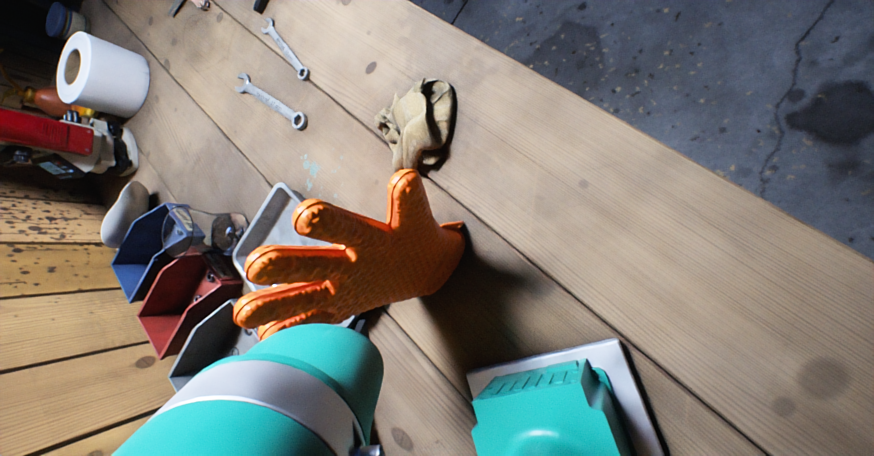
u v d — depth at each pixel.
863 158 0.927
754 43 1.043
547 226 0.419
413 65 0.518
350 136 0.558
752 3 1.053
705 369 0.345
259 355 0.132
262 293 0.254
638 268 0.376
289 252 0.242
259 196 0.637
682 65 1.117
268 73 0.653
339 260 0.284
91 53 0.737
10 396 0.494
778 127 1.005
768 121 1.015
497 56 0.463
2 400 0.486
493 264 0.444
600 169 0.400
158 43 0.825
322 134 0.584
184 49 0.777
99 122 0.802
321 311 0.312
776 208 0.333
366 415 0.143
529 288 0.423
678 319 0.358
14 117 0.636
